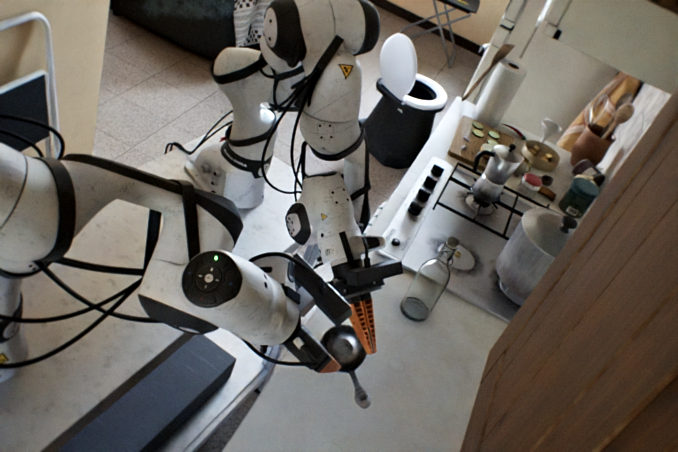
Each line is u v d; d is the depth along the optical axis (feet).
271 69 4.755
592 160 7.801
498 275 5.891
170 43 13.254
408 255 5.702
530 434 1.609
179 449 6.443
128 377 4.082
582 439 1.280
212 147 5.648
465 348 5.097
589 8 4.072
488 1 17.342
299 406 4.227
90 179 2.441
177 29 12.782
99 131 10.482
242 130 5.219
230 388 7.139
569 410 1.449
